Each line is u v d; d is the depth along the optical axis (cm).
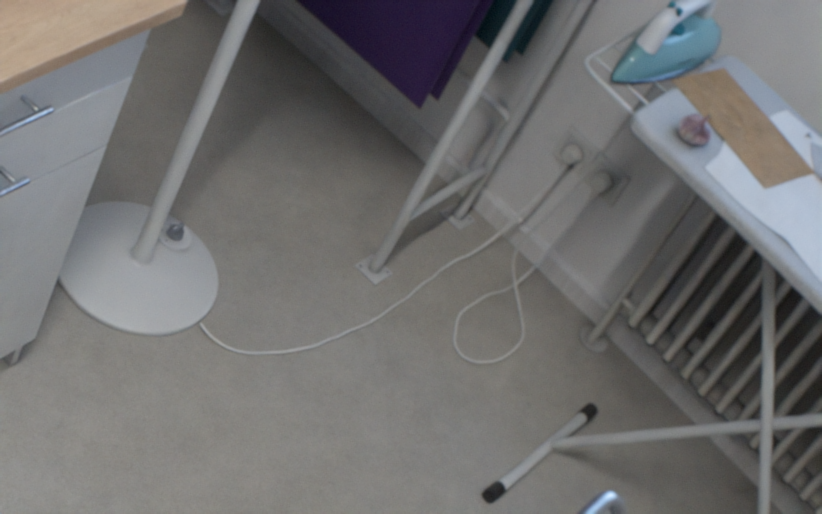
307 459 315.0
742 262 309.5
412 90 314.0
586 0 312.0
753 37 297.4
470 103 307.9
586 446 324.2
